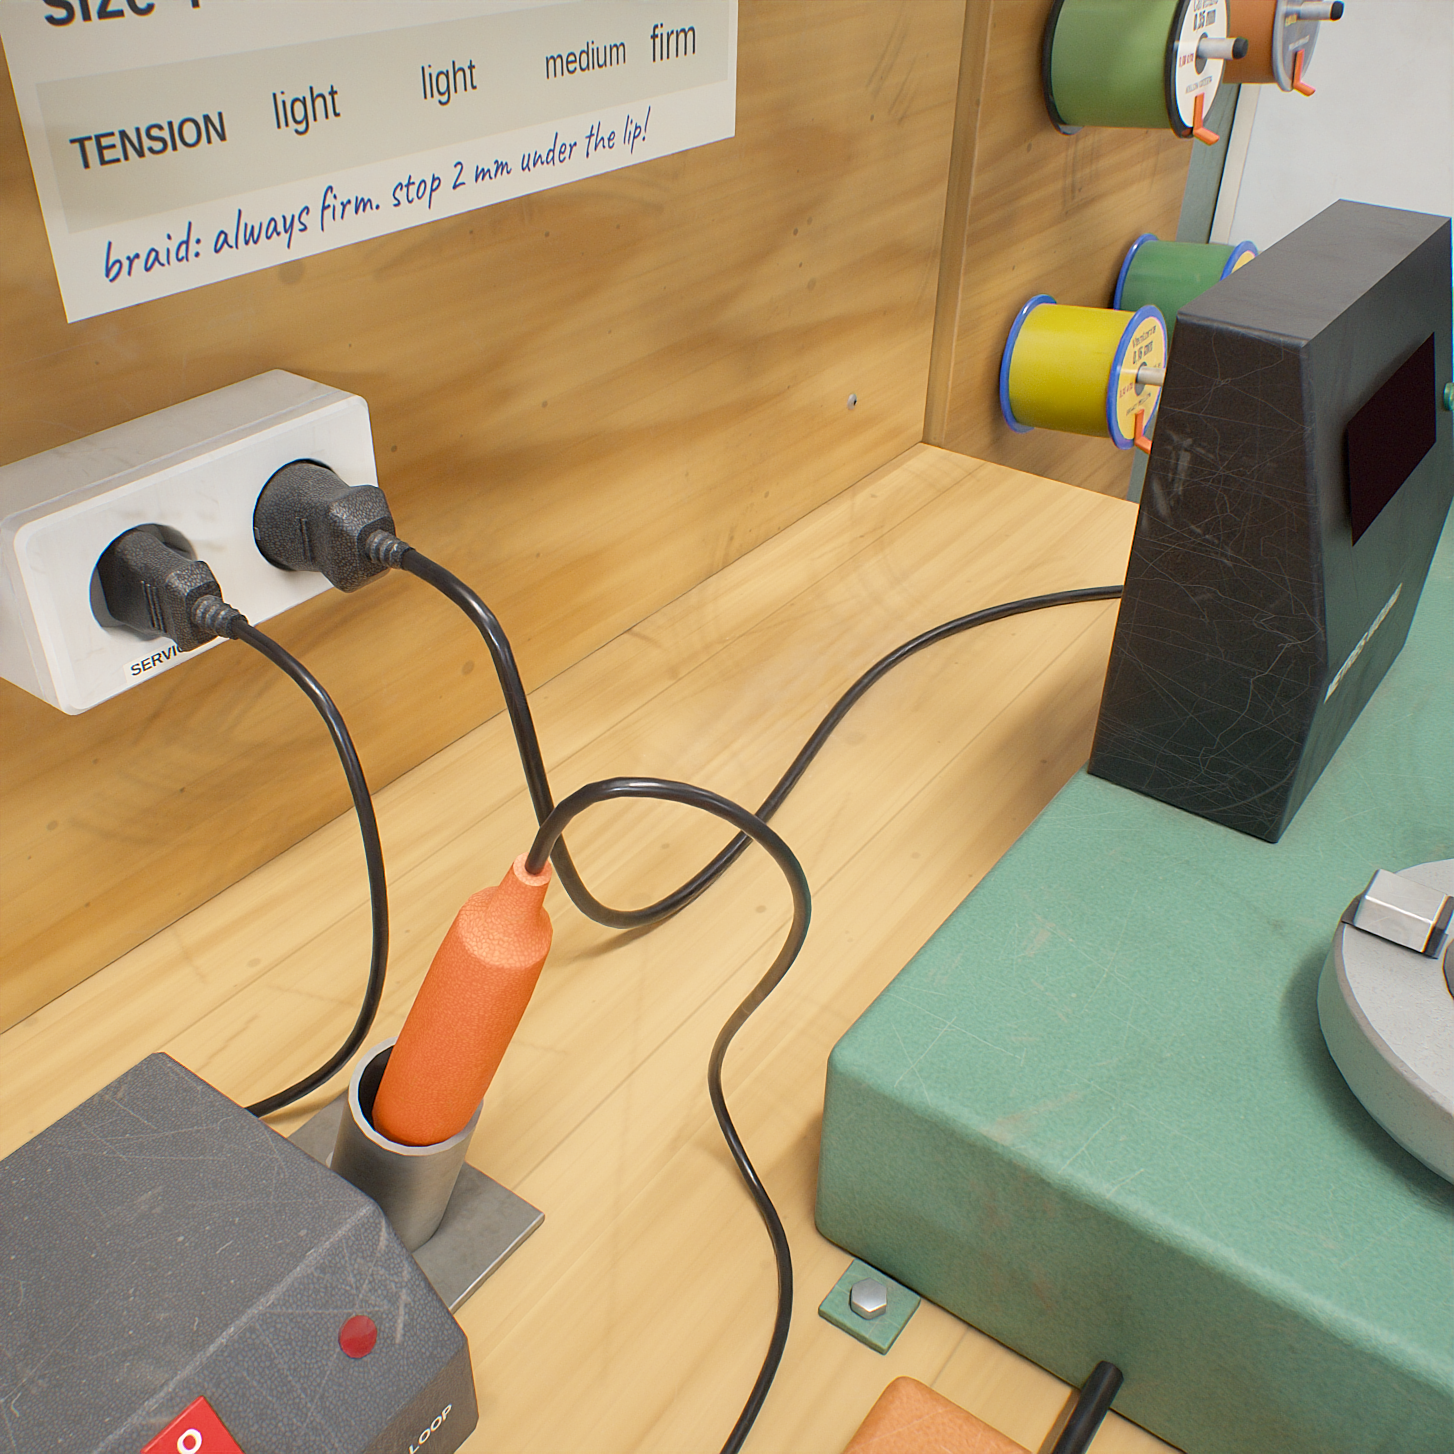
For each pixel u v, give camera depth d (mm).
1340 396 440
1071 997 433
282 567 503
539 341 635
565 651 731
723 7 658
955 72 852
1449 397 536
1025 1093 402
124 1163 389
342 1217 376
